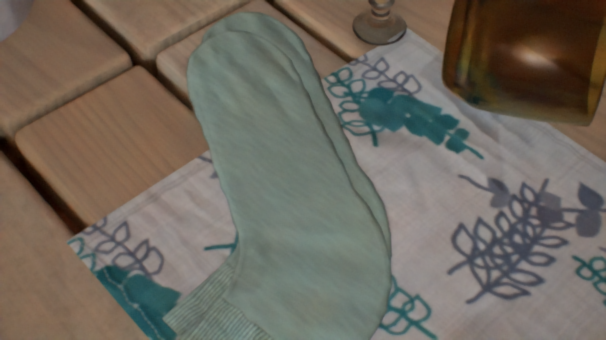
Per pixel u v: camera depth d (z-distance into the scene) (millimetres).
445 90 481
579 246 412
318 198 420
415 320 380
